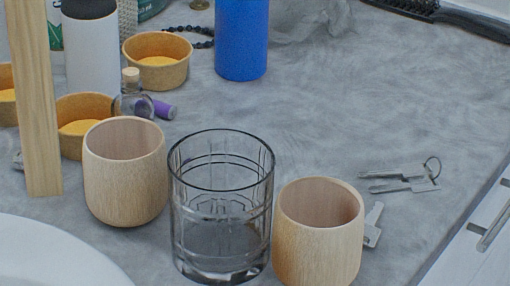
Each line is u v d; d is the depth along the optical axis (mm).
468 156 978
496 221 1059
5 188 917
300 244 768
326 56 1132
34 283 801
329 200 822
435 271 1007
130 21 1105
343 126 1016
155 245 858
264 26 1056
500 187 1137
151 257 845
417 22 1206
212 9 1219
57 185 903
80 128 988
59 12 1046
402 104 1053
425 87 1083
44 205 898
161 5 1204
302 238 764
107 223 864
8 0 795
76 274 802
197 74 1092
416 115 1036
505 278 1354
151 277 825
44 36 818
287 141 991
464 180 946
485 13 1231
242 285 820
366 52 1142
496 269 1278
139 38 1092
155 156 837
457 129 1017
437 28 1195
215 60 1086
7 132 992
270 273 832
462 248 1075
